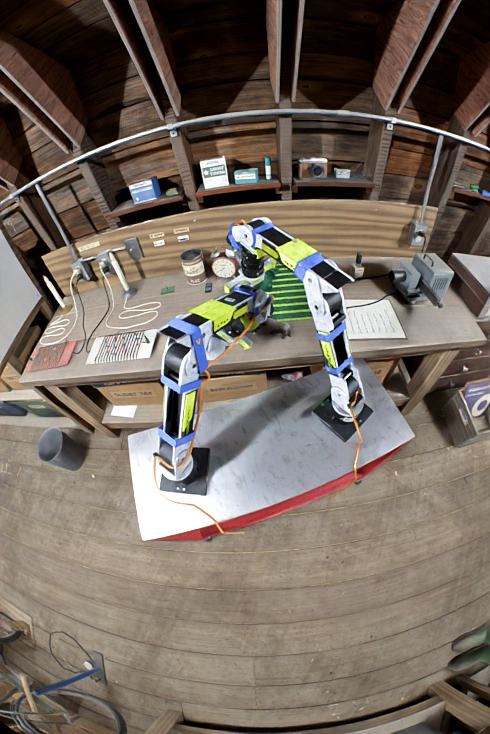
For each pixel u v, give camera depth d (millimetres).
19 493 1249
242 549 1103
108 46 344
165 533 595
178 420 599
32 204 793
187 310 1032
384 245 1131
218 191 899
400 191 1036
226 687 589
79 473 1374
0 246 771
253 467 704
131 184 871
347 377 657
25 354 1088
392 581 899
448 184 842
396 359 1177
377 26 325
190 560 1071
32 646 504
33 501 1225
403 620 743
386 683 496
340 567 996
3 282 825
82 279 1119
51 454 1314
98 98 545
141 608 882
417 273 870
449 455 1260
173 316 1018
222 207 975
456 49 286
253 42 454
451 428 1331
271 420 790
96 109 585
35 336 1174
